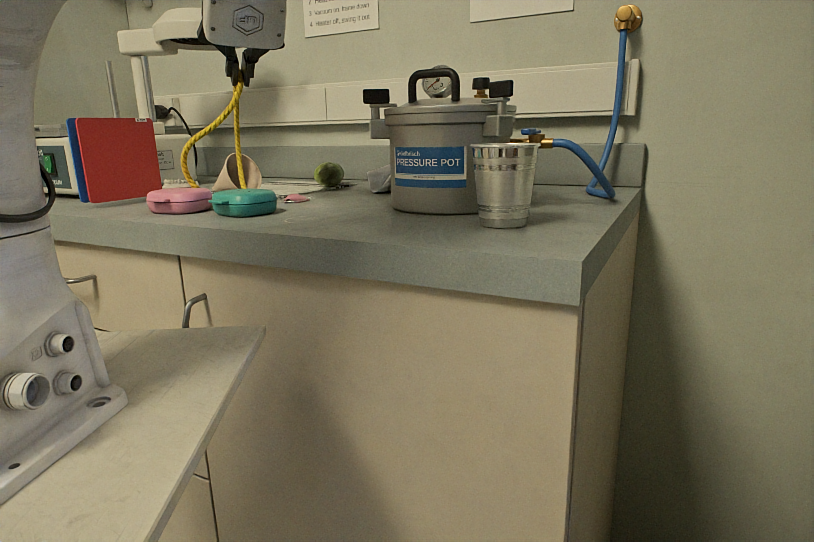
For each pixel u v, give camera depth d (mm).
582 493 587
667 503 1042
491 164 549
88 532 281
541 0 929
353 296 559
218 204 699
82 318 397
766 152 833
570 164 956
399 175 688
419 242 512
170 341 539
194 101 1334
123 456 347
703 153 873
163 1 1342
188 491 792
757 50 808
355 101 1119
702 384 959
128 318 758
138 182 869
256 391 667
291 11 1175
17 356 342
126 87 1429
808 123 800
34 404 339
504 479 525
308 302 591
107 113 1390
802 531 940
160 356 503
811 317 857
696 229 904
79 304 395
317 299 583
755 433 938
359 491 624
